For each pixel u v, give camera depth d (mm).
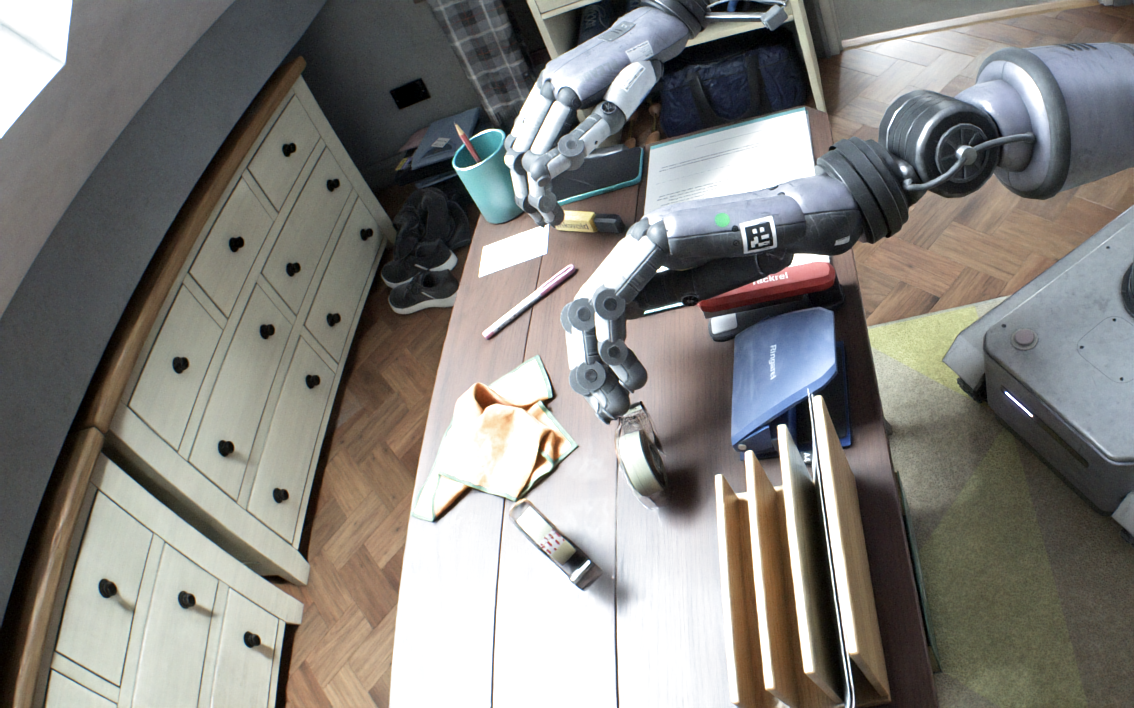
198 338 1357
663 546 641
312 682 1356
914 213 2078
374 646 1422
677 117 2375
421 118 2516
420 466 731
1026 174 708
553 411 757
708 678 557
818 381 640
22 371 790
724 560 571
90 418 964
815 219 616
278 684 1348
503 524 673
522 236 952
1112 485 1275
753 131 1003
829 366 644
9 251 734
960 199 2087
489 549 656
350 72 2304
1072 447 1313
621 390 611
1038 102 661
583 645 585
